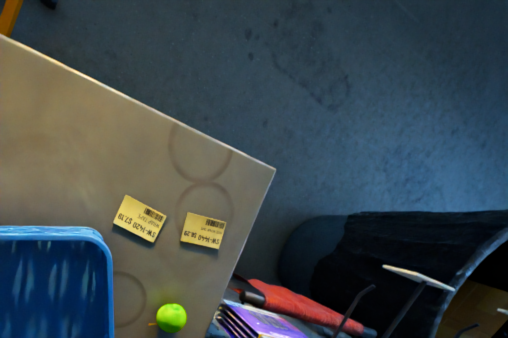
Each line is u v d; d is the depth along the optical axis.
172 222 0.314
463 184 1.406
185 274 0.339
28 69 0.241
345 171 1.236
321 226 1.144
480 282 0.936
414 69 1.152
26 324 0.309
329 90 1.103
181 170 0.297
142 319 0.346
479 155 1.369
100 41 0.892
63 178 0.275
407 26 1.088
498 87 1.267
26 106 0.249
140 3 0.882
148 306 0.342
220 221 0.324
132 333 0.349
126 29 0.896
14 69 0.239
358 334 0.552
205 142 0.293
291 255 1.218
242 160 0.308
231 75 1.008
